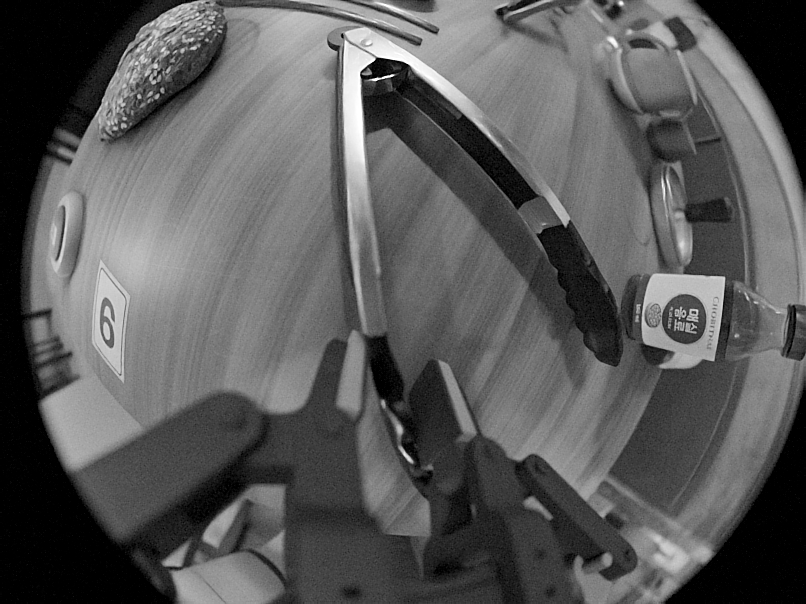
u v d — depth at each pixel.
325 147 0.080
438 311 0.097
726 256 0.231
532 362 0.114
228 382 0.075
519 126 0.103
